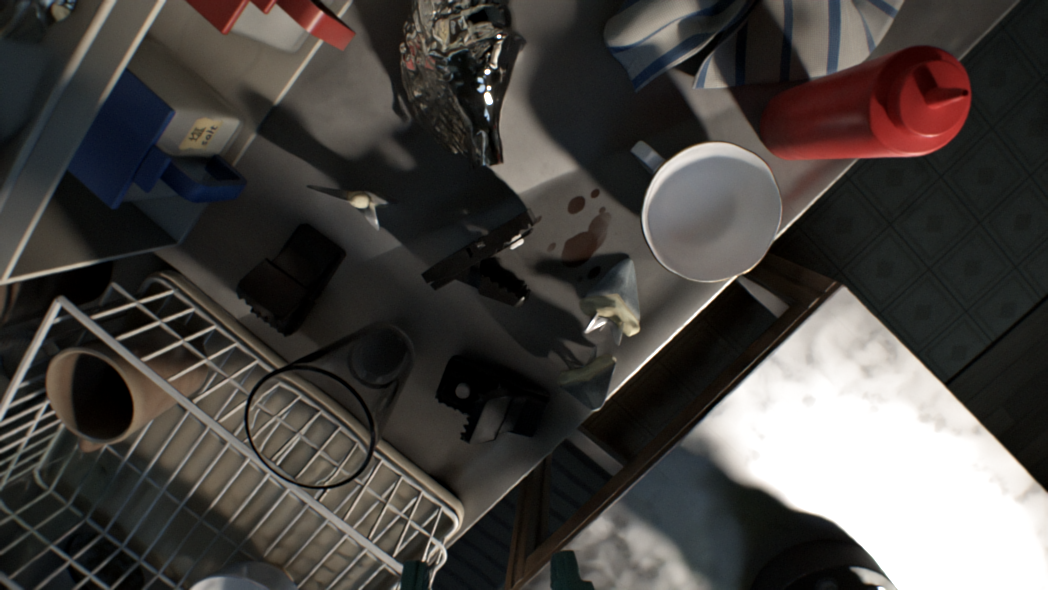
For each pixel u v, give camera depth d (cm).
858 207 118.0
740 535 61.5
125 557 85.6
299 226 44.4
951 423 56.3
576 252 44.4
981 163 113.7
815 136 32.2
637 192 42.9
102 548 85.5
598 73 40.7
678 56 39.3
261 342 47.7
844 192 117.4
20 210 28.9
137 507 53.9
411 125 42.6
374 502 49.4
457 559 148.7
